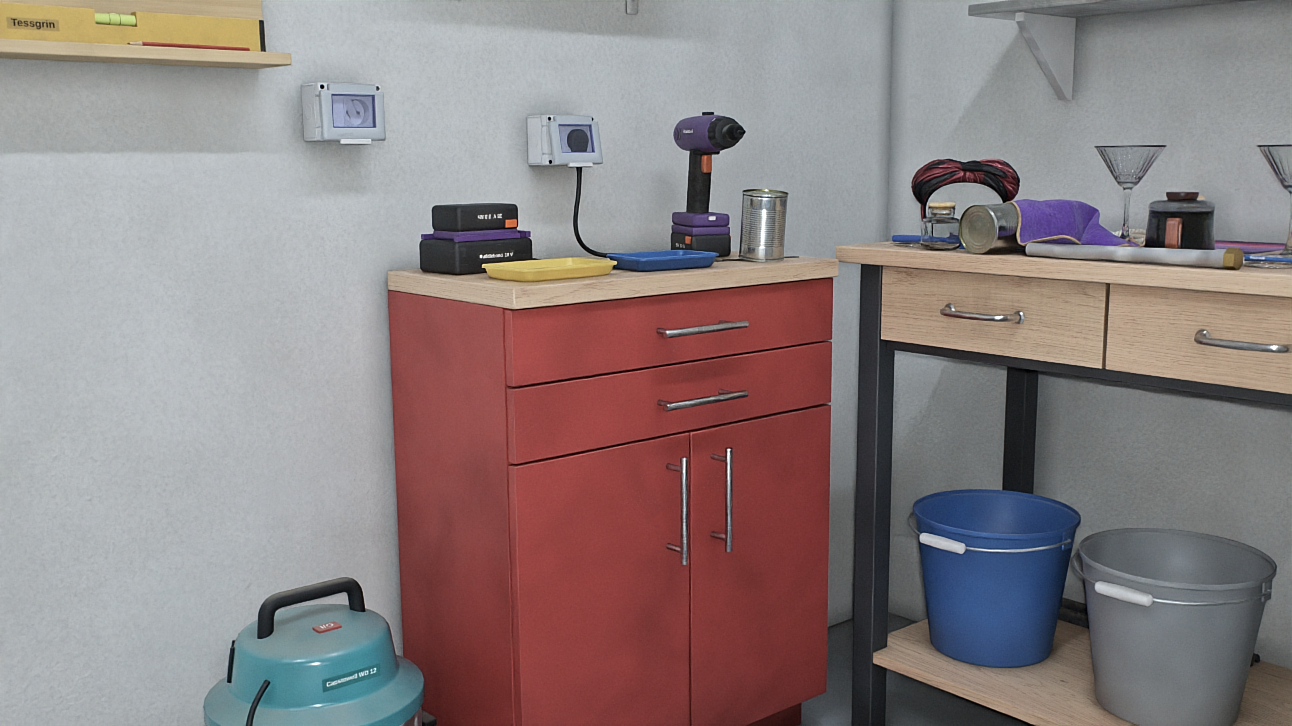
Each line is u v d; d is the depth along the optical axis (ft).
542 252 7.123
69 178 5.462
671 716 6.622
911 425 9.099
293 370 6.240
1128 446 7.824
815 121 8.431
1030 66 8.035
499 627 6.022
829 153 8.560
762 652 7.023
